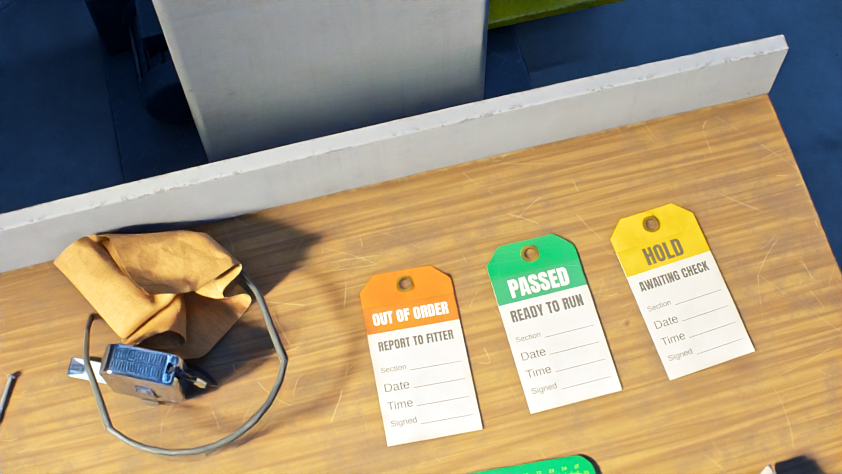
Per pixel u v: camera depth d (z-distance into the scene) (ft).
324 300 3.545
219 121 4.557
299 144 3.438
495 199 3.666
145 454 3.371
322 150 3.431
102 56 6.748
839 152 6.815
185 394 3.373
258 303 3.540
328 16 4.137
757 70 3.645
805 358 3.484
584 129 3.709
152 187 3.387
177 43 4.049
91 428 3.397
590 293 3.556
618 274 3.579
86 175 6.739
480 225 3.635
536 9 6.534
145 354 3.267
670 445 3.389
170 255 3.437
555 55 7.034
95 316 3.522
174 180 3.395
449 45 4.497
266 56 4.256
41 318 3.518
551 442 3.392
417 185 3.682
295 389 3.445
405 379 3.453
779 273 3.582
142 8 6.139
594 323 3.517
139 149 6.525
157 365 3.256
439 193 3.673
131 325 3.435
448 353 3.482
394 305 3.535
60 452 3.369
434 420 3.409
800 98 6.942
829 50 7.065
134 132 6.563
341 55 4.373
